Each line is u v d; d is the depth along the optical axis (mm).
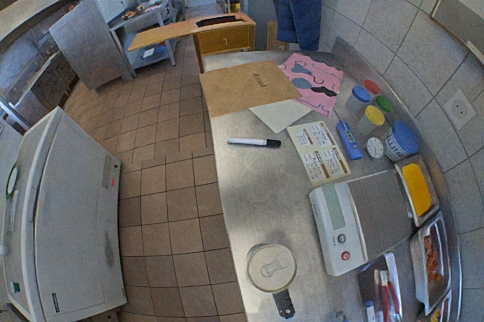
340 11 472
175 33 1023
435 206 261
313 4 478
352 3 385
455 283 138
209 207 1237
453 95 182
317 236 317
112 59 1551
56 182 572
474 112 127
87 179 865
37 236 352
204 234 1153
